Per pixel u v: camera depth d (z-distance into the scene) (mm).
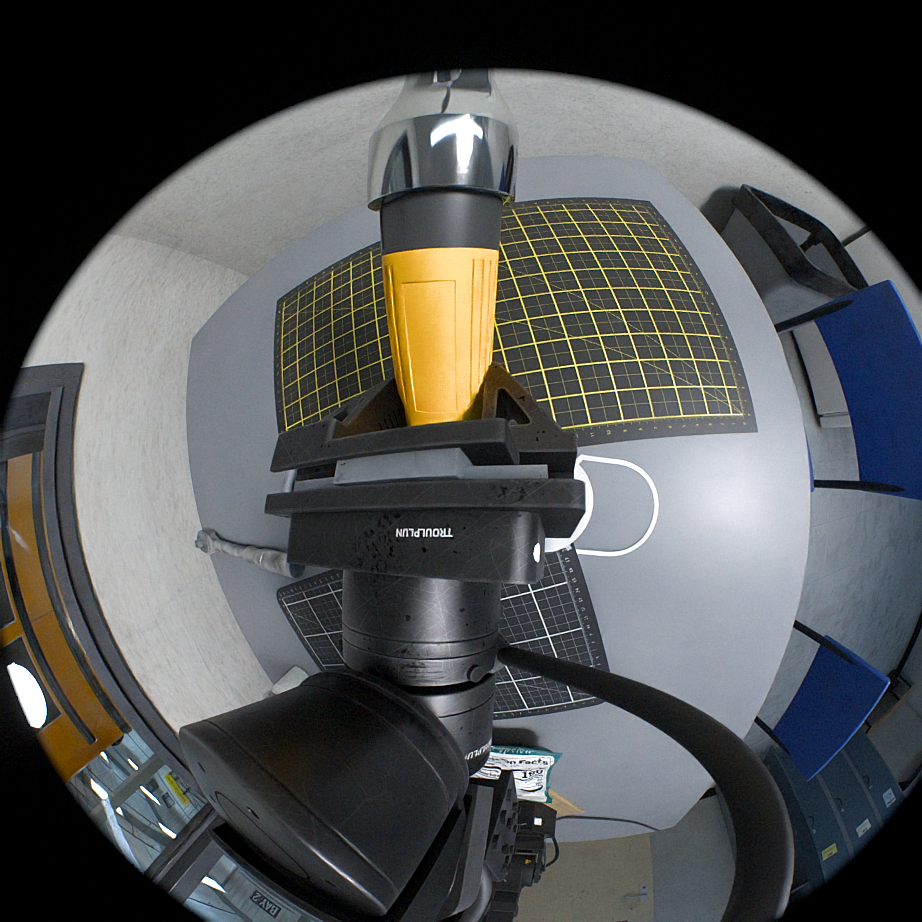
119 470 164
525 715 274
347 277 180
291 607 297
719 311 136
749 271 269
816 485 349
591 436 193
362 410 92
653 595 218
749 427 162
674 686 237
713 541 196
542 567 103
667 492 195
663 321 154
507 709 275
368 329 196
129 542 187
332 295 189
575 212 126
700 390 165
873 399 128
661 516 200
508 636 248
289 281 188
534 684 259
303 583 281
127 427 166
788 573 184
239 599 331
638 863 740
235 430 253
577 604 228
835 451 606
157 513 242
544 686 258
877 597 633
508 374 96
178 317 187
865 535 623
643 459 192
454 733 73
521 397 93
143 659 168
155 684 172
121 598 159
